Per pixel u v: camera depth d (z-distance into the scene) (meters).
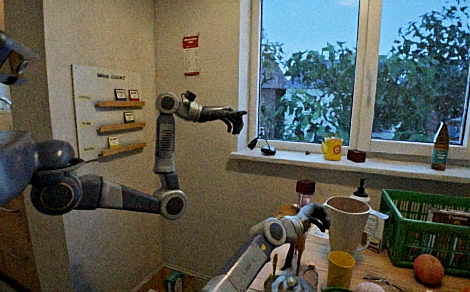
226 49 1.277
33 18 0.883
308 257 0.821
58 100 0.947
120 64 1.219
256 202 1.351
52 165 0.507
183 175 1.503
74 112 1.014
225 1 1.238
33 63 0.386
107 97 1.152
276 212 1.317
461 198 0.909
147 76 1.407
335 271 0.631
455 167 1.095
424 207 0.961
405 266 0.758
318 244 0.899
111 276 1.264
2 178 0.332
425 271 0.668
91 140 1.092
